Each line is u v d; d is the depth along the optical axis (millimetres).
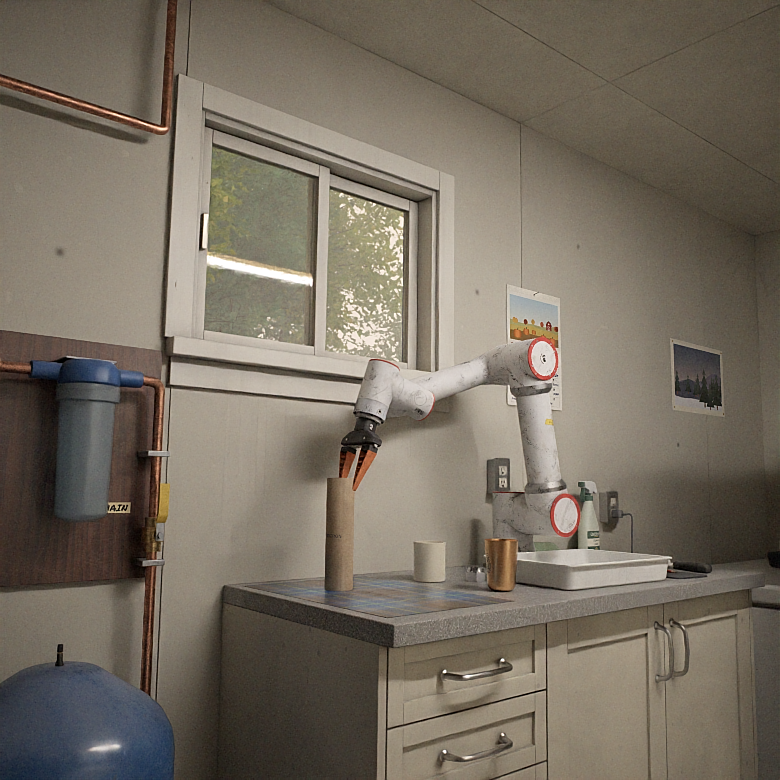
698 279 3333
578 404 2696
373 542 2056
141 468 1646
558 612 1566
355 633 1364
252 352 1813
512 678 1520
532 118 2582
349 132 2122
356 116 2143
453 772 1398
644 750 1803
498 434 2413
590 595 1666
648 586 1831
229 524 1786
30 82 1577
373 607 1459
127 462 1627
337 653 1400
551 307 2635
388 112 2224
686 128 2639
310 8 1998
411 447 2172
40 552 1500
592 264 2823
